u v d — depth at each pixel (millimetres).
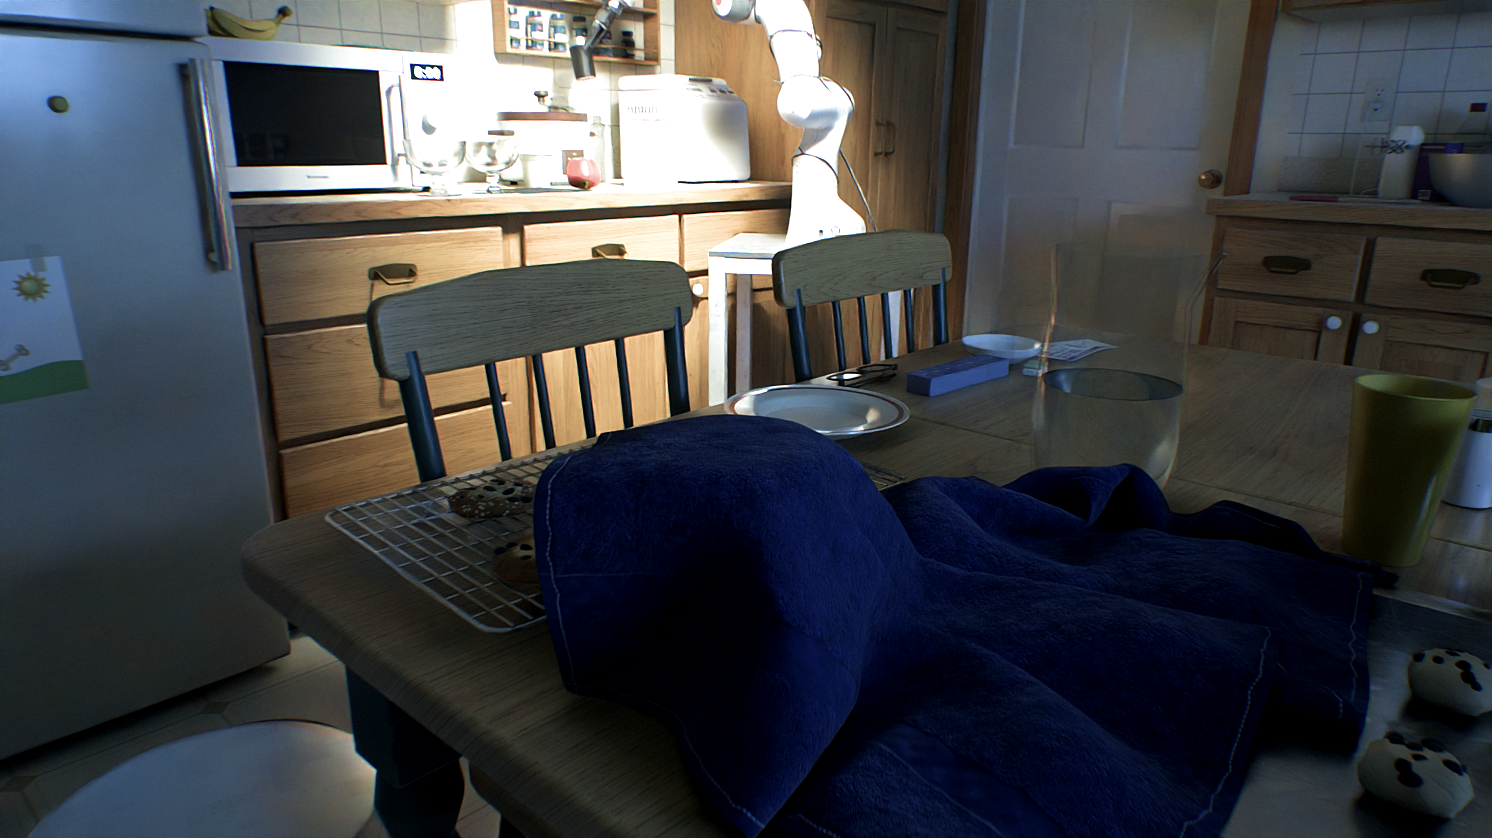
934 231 3580
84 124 1498
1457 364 2147
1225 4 2936
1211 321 2479
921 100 3357
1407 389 710
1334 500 822
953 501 655
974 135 3523
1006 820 403
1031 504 693
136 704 1720
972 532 622
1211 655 495
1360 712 502
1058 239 3443
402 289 2031
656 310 1100
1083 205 3355
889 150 3273
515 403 2325
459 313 909
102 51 1496
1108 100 3227
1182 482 861
